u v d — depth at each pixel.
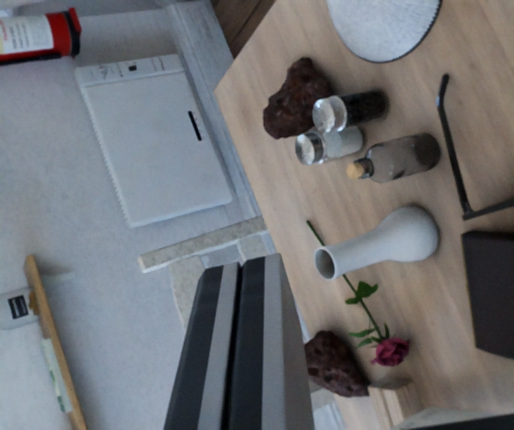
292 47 0.742
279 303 0.097
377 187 0.668
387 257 0.594
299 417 0.085
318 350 0.780
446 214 0.588
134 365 1.815
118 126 1.962
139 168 1.942
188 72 2.220
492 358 0.582
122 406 1.765
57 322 1.772
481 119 0.525
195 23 2.274
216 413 0.076
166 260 1.040
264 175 0.879
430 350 0.657
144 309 1.881
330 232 0.768
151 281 1.917
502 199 0.526
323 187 0.758
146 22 2.220
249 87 0.855
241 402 0.076
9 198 1.833
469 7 0.507
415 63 0.575
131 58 2.148
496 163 0.523
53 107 1.980
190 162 2.018
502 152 0.515
